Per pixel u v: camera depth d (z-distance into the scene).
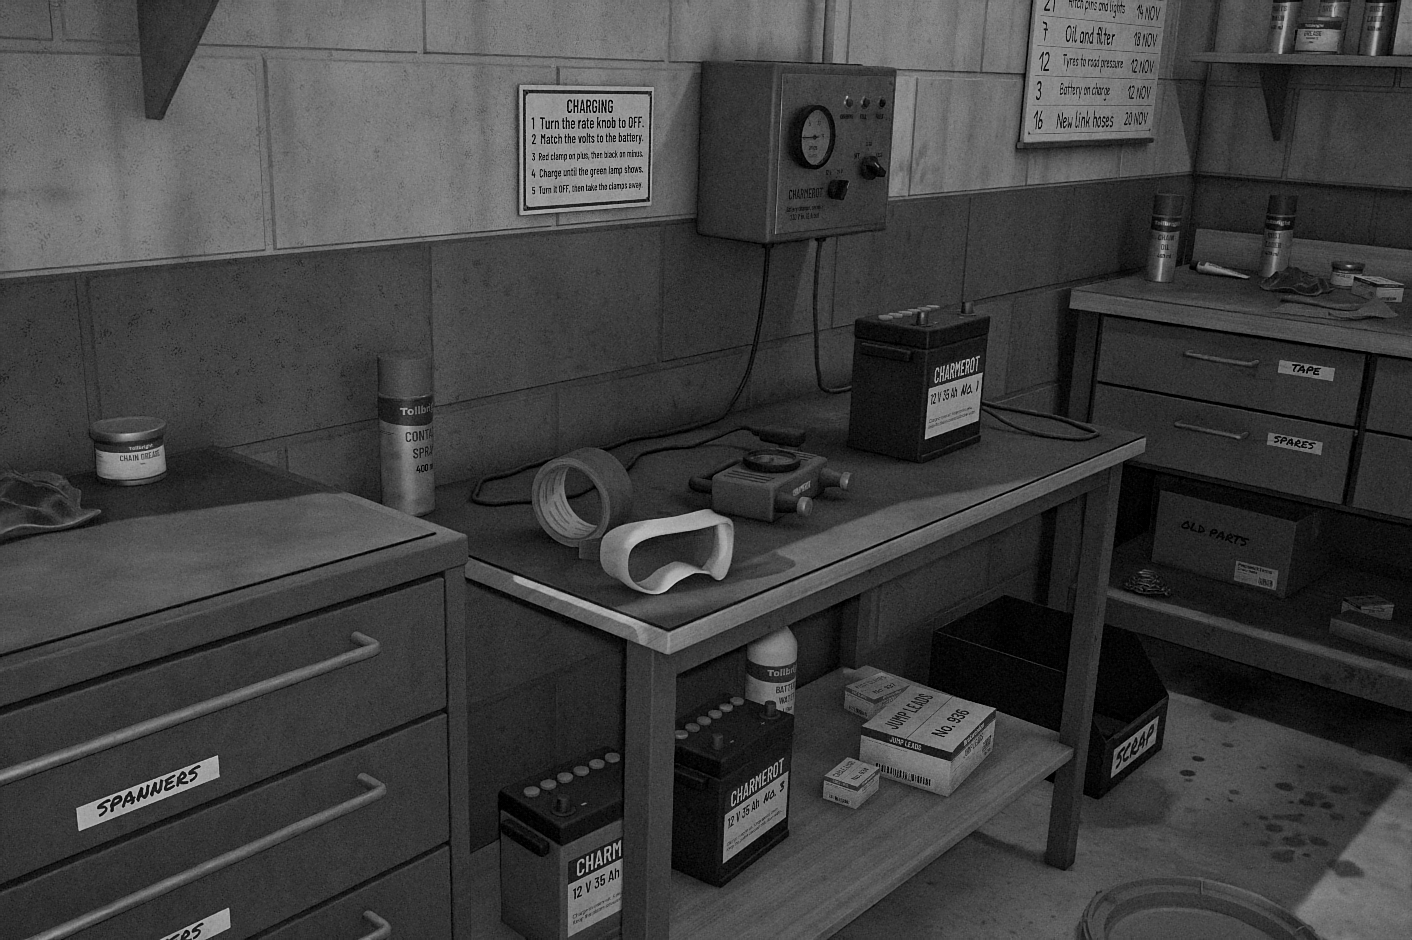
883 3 2.434
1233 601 3.273
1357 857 2.573
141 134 1.481
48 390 1.464
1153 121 3.360
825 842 2.110
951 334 2.067
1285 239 3.365
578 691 2.203
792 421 2.293
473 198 1.838
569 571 1.587
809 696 2.597
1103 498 2.306
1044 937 2.302
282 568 1.219
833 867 2.045
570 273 1.999
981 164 2.797
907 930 2.308
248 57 1.559
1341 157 3.377
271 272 1.634
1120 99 3.169
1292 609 3.236
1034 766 2.364
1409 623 3.176
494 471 1.969
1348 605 3.196
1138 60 3.197
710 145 2.121
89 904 1.106
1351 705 3.203
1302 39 3.186
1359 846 2.611
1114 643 2.986
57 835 1.072
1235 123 3.522
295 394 1.694
